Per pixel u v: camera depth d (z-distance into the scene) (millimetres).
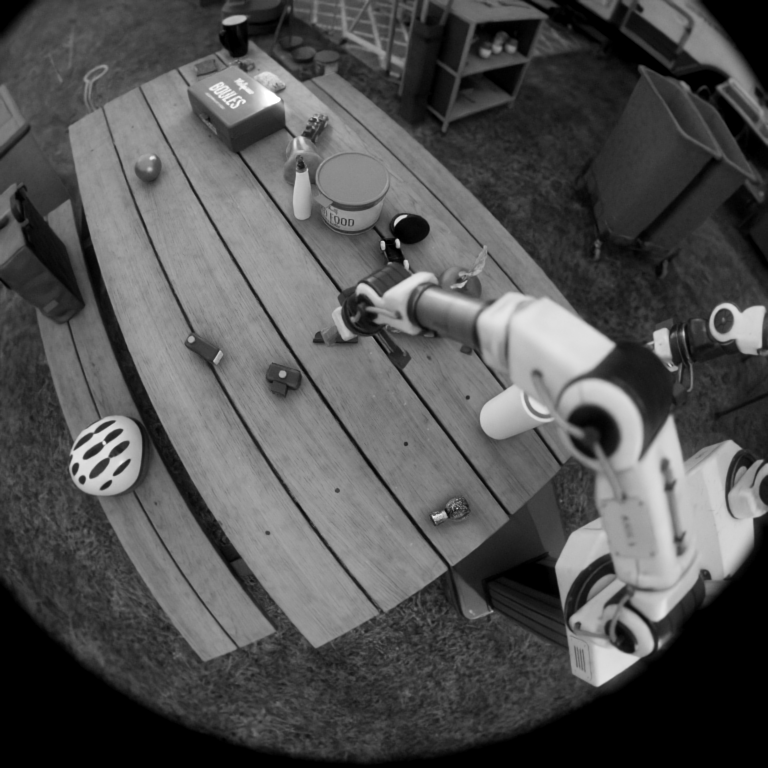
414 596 1178
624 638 243
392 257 850
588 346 301
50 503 1152
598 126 2301
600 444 264
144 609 1047
